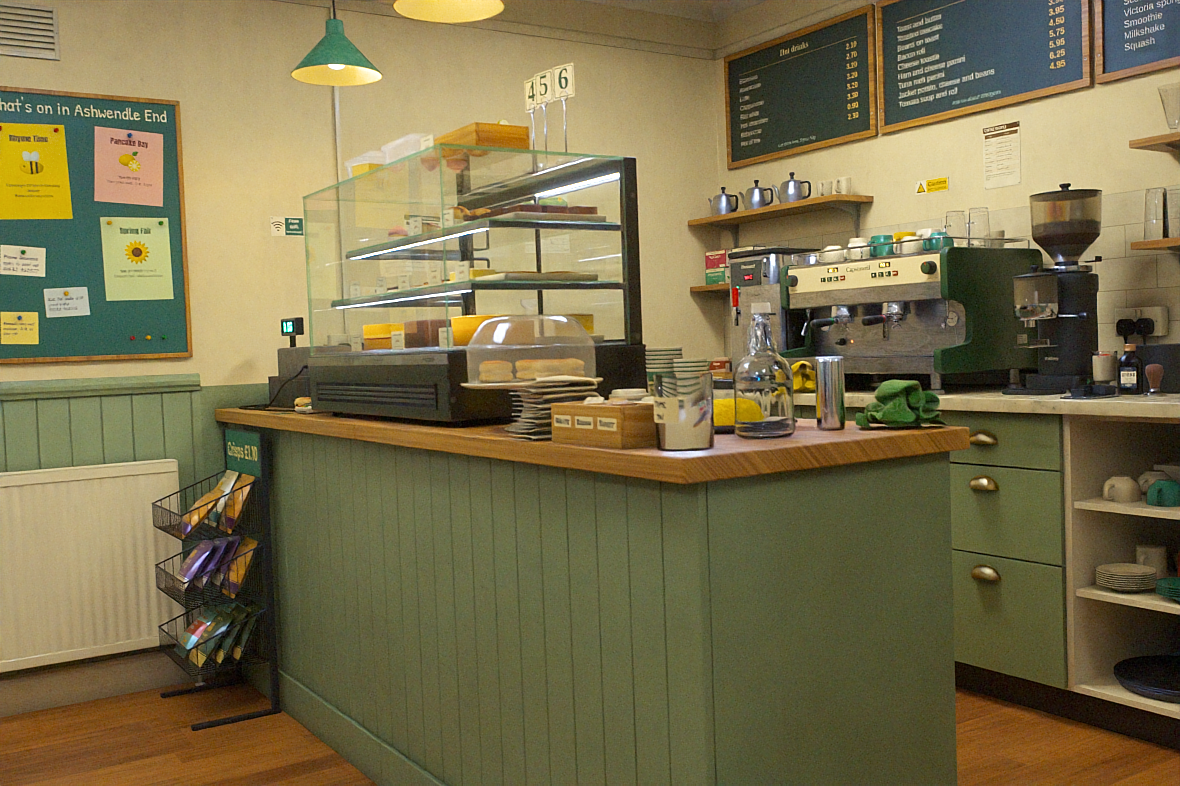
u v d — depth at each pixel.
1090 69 3.536
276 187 3.996
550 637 2.120
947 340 3.598
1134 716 2.997
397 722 2.766
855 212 4.399
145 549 3.678
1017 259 3.605
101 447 3.695
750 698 1.786
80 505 3.572
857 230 4.406
